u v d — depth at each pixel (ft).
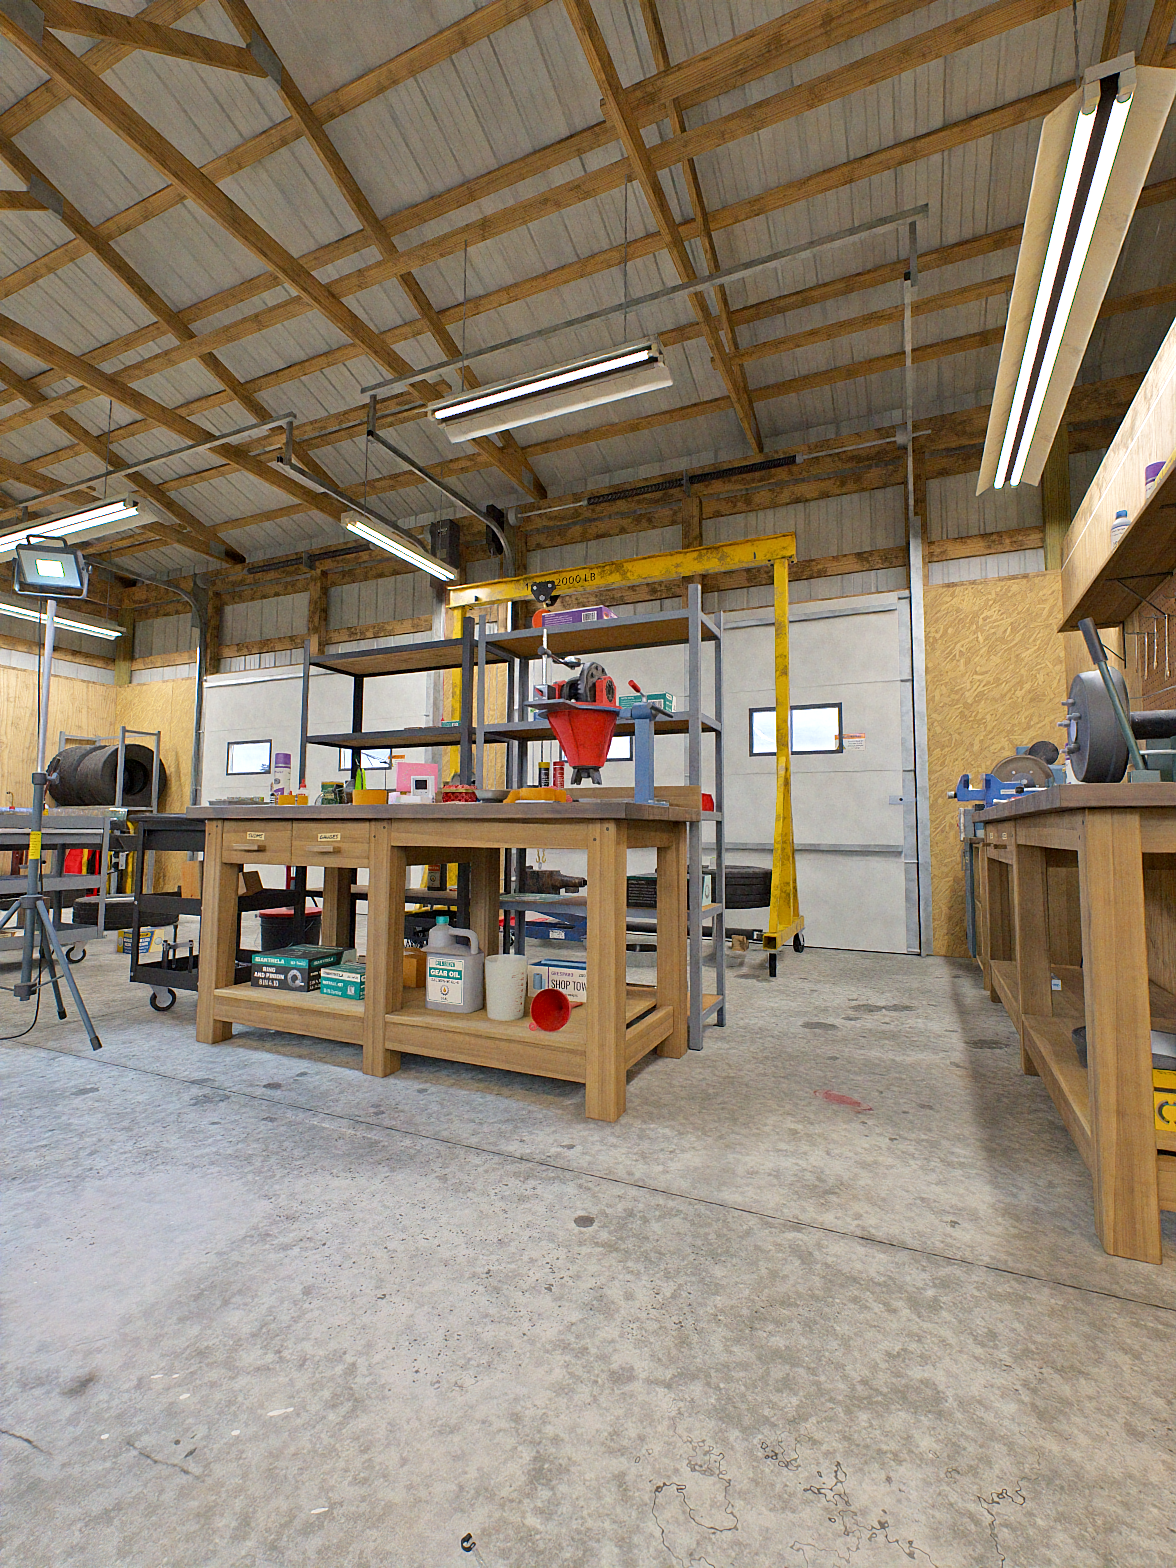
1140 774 4.999
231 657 25.668
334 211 14.446
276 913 11.670
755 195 13.095
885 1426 3.132
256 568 24.192
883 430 16.336
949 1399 3.284
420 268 15.240
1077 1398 3.296
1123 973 4.486
